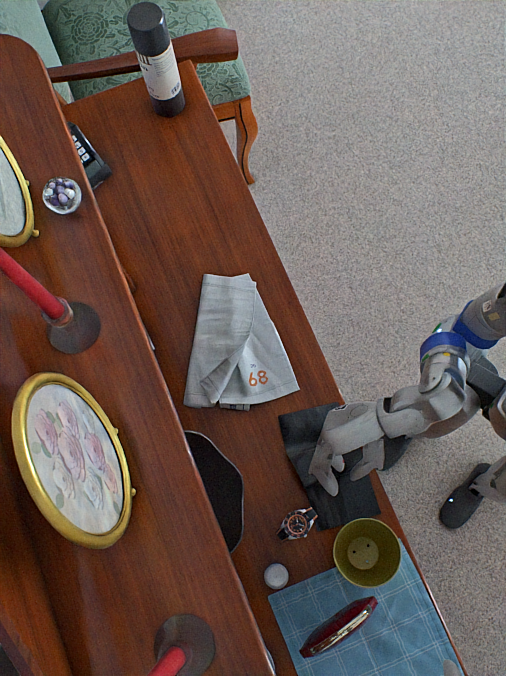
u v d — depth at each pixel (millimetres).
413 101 2154
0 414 830
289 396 1148
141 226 1242
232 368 1143
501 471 1473
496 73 2170
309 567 1074
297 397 1147
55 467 642
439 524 1810
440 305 1972
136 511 793
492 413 1145
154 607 764
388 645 1038
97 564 779
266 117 2160
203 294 1191
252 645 750
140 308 1200
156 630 758
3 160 861
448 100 2150
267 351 1168
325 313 1979
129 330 852
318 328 1968
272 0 2278
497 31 2211
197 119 1297
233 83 1651
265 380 1154
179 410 1148
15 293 872
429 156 2101
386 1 2259
